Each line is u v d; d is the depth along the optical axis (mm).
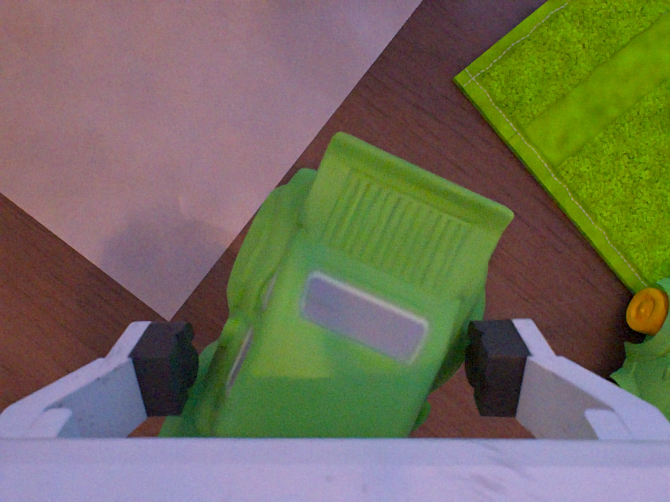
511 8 249
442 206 109
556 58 247
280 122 250
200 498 63
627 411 85
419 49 250
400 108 251
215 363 123
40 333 255
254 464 67
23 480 66
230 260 254
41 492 65
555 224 256
